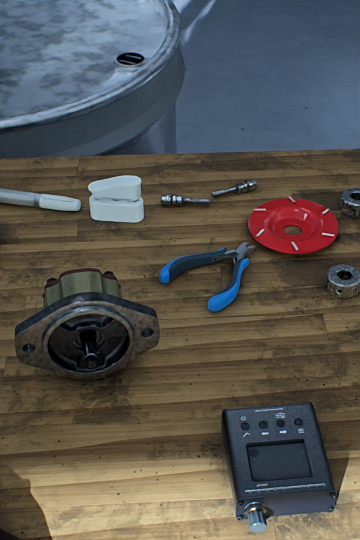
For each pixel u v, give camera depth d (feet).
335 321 3.017
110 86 4.361
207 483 2.511
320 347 2.923
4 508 2.443
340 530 2.399
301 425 2.556
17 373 2.824
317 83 10.081
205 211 3.484
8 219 3.434
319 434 2.536
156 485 2.505
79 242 3.330
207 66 10.367
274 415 2.583
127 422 2.676
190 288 3.139
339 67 10.375
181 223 3.424
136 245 3.320
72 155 4.178
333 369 2.849
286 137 9.207
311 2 11.740
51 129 4.075
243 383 2.800
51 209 3.486
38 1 5.105
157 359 2.876
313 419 2.574
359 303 3.087
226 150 9.011
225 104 9.708
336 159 3.771
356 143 9.131
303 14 11.458
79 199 3.538
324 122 9.439
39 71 4.472
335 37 10.966
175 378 2.813
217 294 3.031
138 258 3.262
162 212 3.477
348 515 2.435
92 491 2.487
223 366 2.855
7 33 4.792
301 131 9.299
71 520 2.416
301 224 3.411
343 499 2.474
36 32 4.804
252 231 3.334
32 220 3.431
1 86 4.353
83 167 3.710
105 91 4.149
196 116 9.511
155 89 4.483
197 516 2.429
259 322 3.011
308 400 2.748
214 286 3.148
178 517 2.426
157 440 2.626
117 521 2.414
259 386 2.791
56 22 4.899
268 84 10.054
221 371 2.838
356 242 3.344
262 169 3.709
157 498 2.472
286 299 3.099
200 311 3.049
